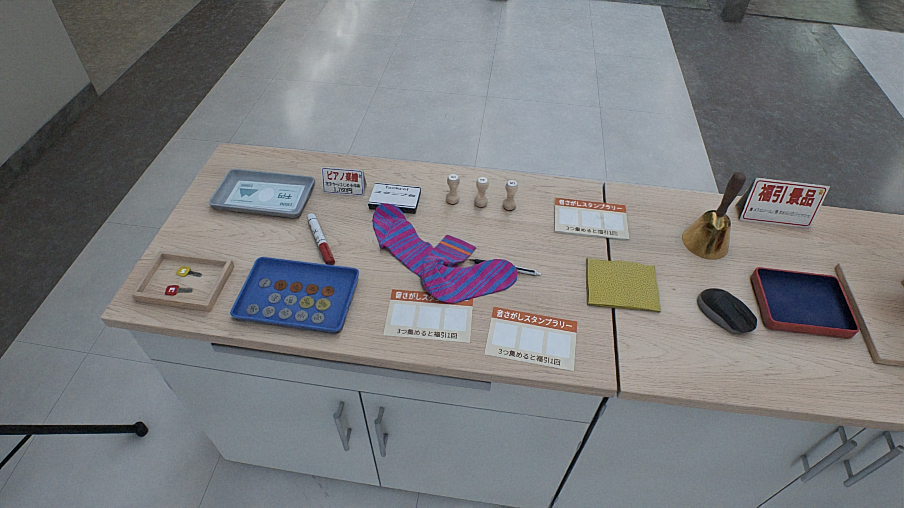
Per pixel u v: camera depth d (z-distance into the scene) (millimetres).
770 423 926
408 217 1119
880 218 1134
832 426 906
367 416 1137
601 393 872
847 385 862
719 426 958
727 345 915
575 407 979
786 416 846
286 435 1287
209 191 1169
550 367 886
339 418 1072
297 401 1135
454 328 935
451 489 1392
